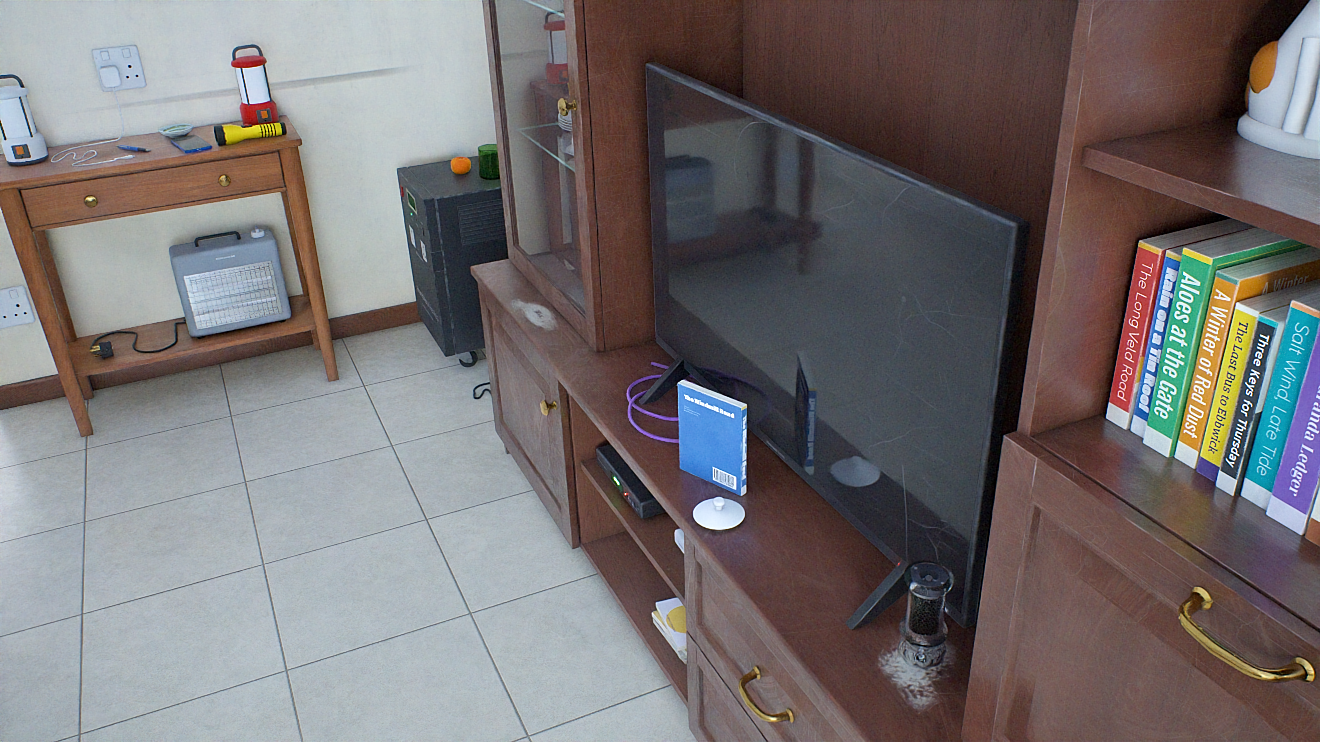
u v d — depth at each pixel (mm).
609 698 2148
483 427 3111
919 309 1328
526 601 2421
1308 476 912
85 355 3164
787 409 1712
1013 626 1157
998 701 1212
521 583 2478
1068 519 1037
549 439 2439
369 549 2611
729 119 1671
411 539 2642
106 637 2356
